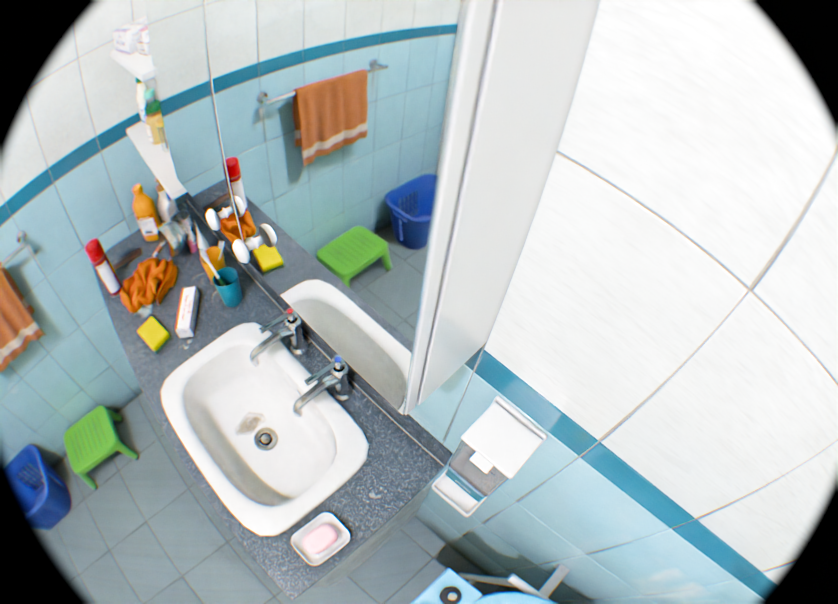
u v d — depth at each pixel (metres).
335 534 0.728
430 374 0.425
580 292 0.384
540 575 0.958
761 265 0.227
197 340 0.999
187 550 1.275
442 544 1.472
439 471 0.881
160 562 1.201
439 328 0.357
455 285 0.324
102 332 1.320
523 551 0.922
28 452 1.081
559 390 0.485
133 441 1.525
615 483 0.499
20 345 0.878
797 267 0.200
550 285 0.408
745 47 0.150
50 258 0.951
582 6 0.196
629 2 0.191
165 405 0.856
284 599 1.235
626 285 0.339
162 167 0.806
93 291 1.194
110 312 1.008
